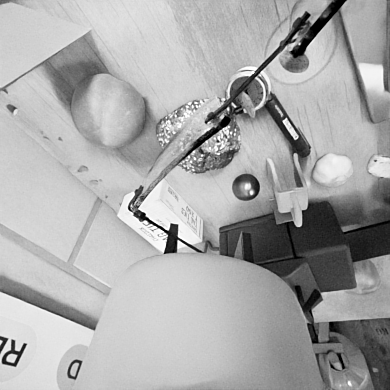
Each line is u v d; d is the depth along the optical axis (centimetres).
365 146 33.9
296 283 37.1
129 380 5.8
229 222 48.1
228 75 28.7
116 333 7.0
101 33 26.6
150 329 6.7
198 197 43.7
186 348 6.2
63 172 43.2
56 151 38.7
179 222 41.1
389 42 23.8
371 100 28.3
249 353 6.3
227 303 7.2
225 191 42.1
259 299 7.5
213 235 51.6
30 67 17.8
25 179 36.7
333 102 29.9
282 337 6.9
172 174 40.3
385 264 54.4
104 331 7.4
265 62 5.7
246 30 25.4
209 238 52.4
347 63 26.8
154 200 37.8
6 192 33.8
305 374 6.5
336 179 32.5
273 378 6.0
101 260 44.7
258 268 8.7
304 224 39.5
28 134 36.9
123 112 25.9
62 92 31.7
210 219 47.8
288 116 30.5
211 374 5.8
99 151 38.1
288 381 6.1
